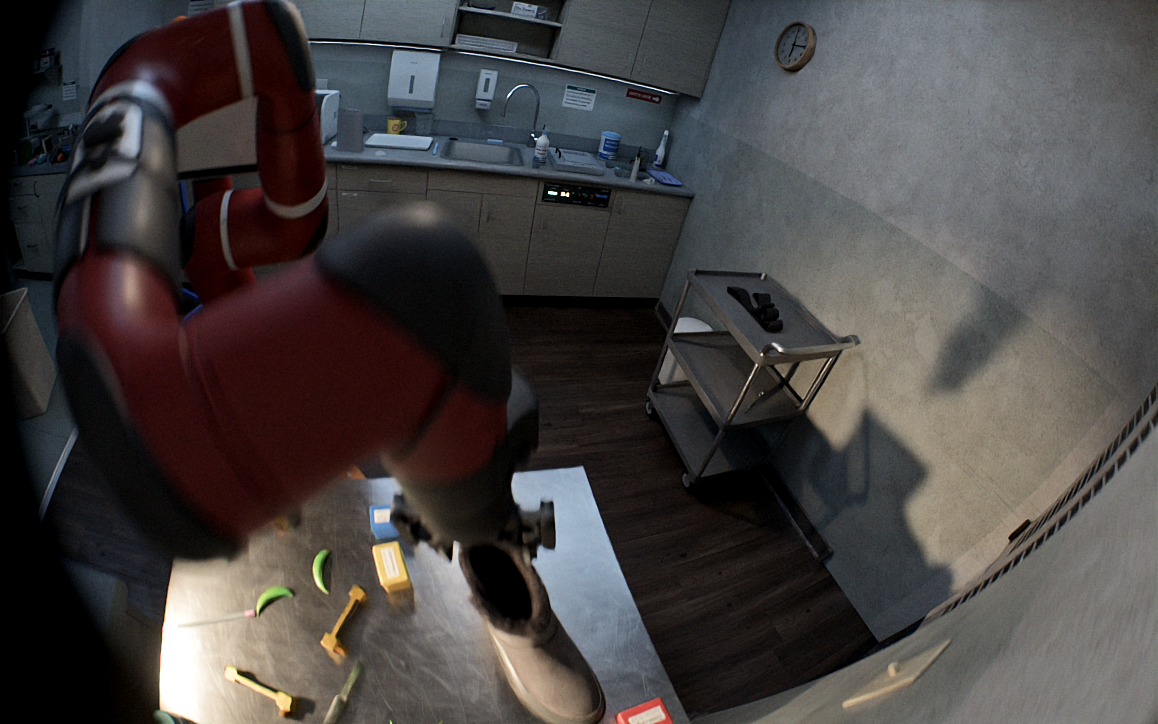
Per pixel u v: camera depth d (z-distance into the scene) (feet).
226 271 1.475
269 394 0.289
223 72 0.669
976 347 3.503
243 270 1.724
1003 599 0.805
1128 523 0.454
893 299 4.455
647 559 4.486
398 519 0.809
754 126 6.790
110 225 0.228
